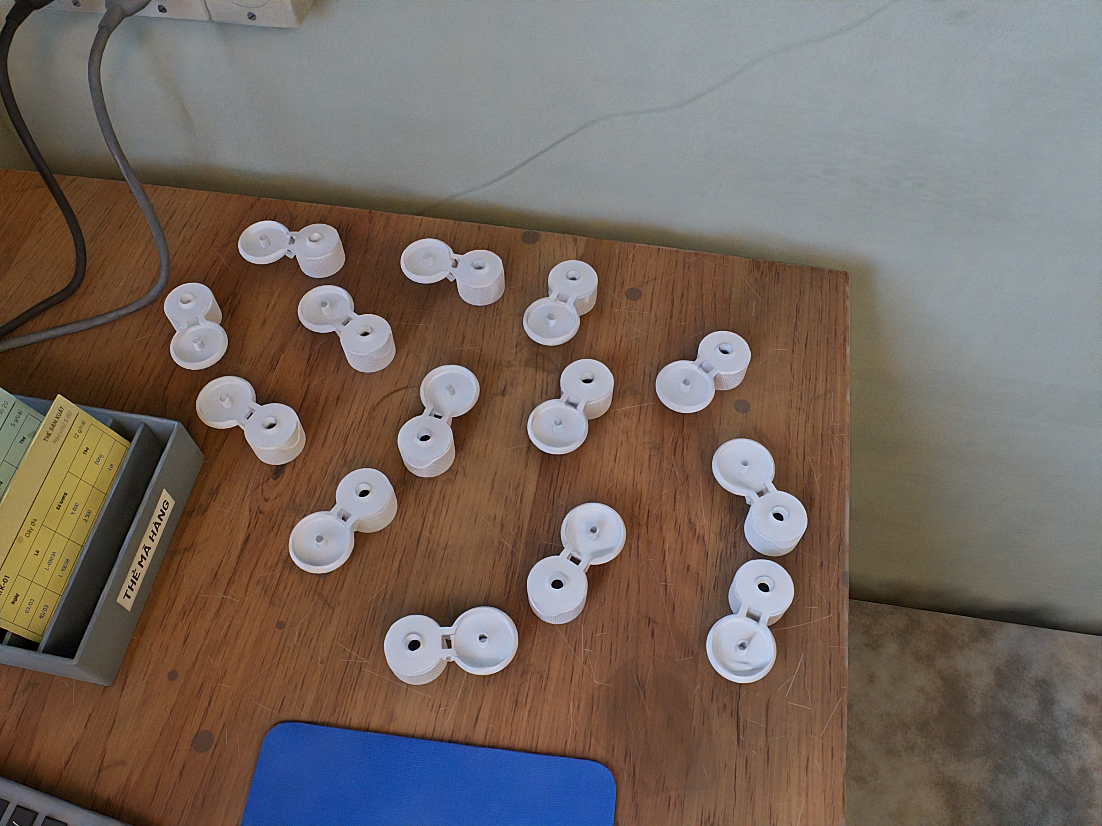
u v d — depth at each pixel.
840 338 0.614
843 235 0.688
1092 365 0.764
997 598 1.208
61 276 0.647
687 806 0.459
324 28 0.606
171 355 0.584
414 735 0.479
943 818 1.137
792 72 0.573
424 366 0.603
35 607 0.479
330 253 0.629
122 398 0.591
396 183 0.724
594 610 0.515
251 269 0.648
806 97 0.588
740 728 0.480
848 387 0.594
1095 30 0.509
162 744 0.476
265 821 0.452
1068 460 0.895
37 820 0.441
